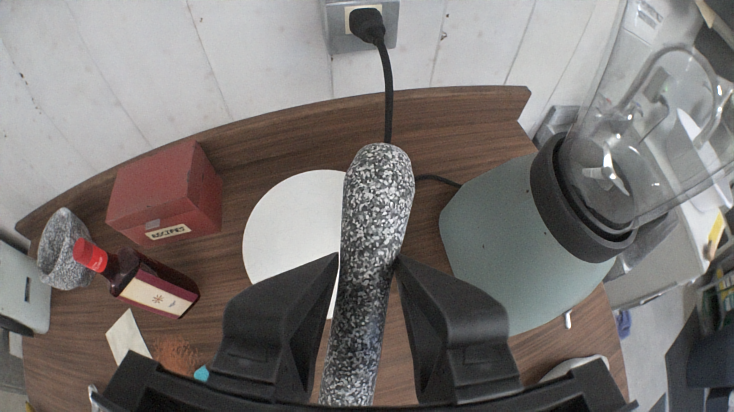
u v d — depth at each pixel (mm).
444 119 397
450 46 303
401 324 277
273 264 293
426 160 381
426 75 342
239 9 200
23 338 170
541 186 167
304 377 90
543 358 249
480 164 381
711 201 317
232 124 320
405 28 271
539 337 262
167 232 287
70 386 172
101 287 270
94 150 256
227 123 327
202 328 264
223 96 289
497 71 352
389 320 279
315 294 99
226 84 275
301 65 287
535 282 178
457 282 93
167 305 228
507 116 418
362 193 131
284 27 237
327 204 335
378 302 123
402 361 257
